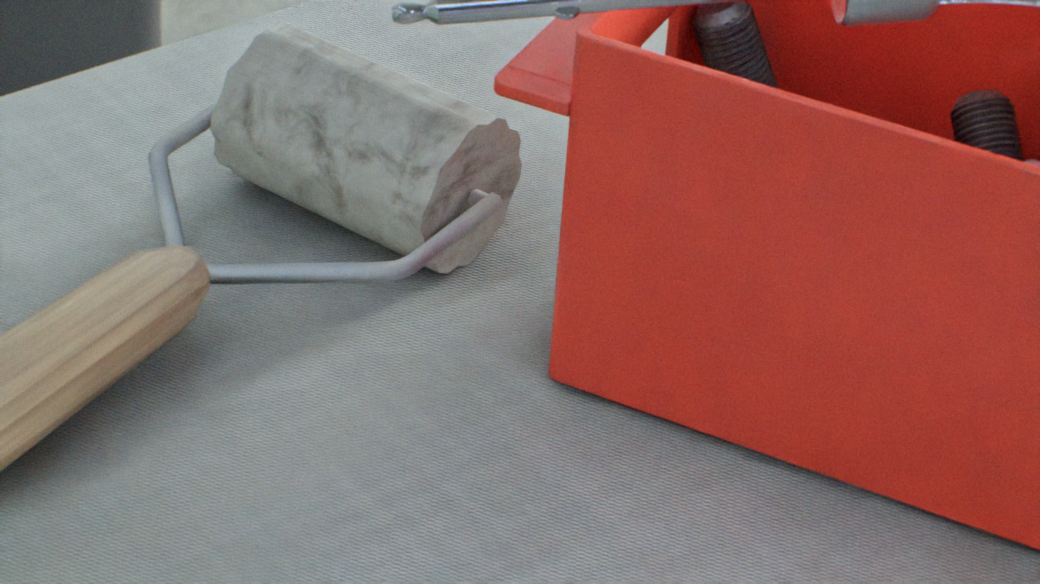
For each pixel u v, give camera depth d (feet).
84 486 1.709
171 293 1.778
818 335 1.695
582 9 1.439
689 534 1.709
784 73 1.925
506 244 1.974
